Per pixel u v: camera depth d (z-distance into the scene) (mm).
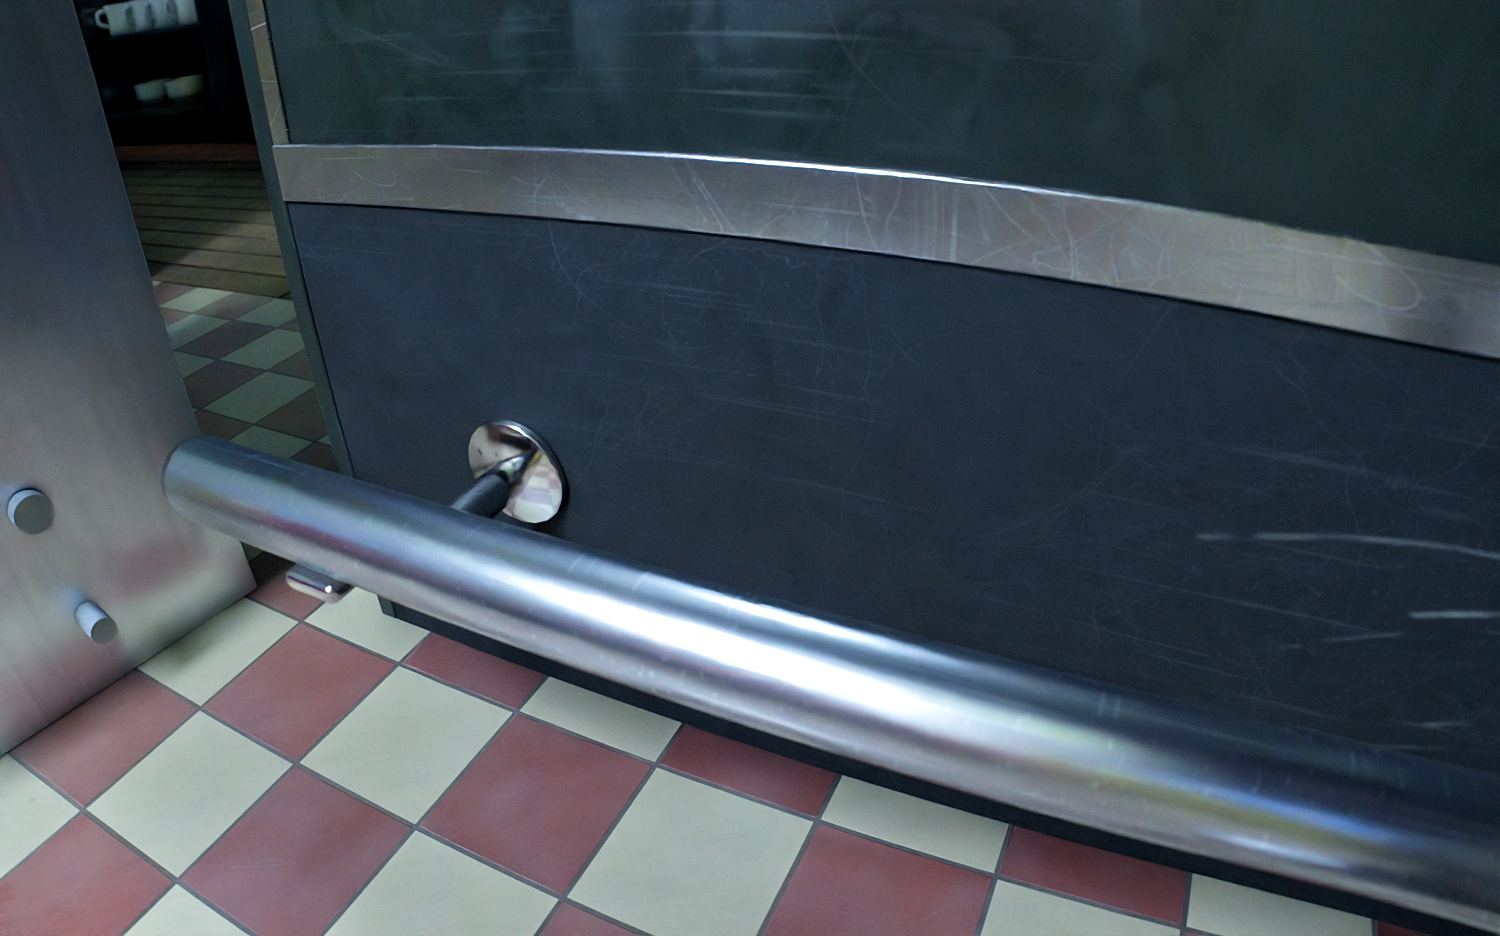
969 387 359
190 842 467
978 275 335
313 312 511
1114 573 371
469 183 412
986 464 373
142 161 2362
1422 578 309
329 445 855
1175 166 285
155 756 521
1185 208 289
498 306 446
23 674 518
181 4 2301
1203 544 346
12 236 453
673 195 371
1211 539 344
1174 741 238
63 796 490
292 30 416
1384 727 346
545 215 403
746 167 351
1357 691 344
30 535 505
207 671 589
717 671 286
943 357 358
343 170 443
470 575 324
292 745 533
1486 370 265
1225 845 230
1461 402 274
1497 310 253
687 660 290
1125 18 268
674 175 366
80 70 457
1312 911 406
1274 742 232
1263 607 347
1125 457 344
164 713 554
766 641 284
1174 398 324
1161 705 249
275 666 594
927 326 354
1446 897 206
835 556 432
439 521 342
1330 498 313
